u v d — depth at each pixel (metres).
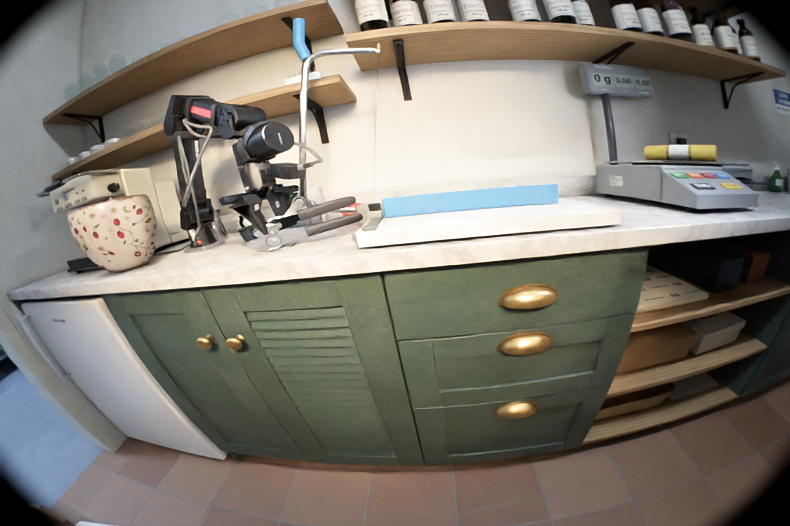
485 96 0.788
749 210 0.422
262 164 0.468
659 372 0.590
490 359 0.522
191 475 0.726
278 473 0.772
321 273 0.441
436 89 0.791
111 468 0.682
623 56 0.607
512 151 0.851
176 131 0.536
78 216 0.446
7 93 0.468
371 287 0.468
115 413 0.760
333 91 0.681
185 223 0.645
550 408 0.576
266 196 0.494
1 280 0.555
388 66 0.755
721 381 0.676
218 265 0.478
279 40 0.692
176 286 0.473
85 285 0.499
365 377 0.552
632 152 0.806
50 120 0.662
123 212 0.502
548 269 0.437
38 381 0.608
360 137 0.867
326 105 0.810
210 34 0.556
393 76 0.781
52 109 0.687
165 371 0.609
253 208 0.464
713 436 0.557
